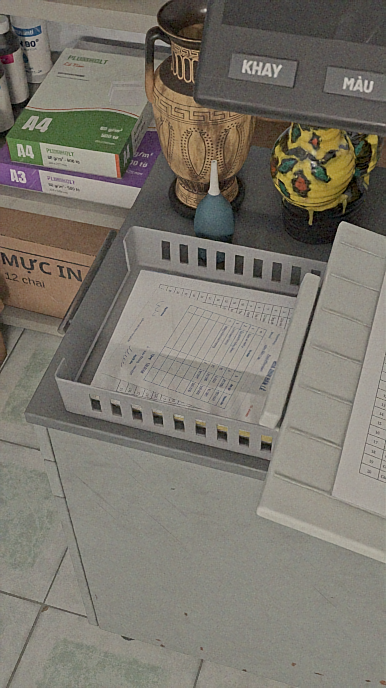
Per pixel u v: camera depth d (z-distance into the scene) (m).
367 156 1.094
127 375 1.013
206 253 1.135
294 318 0.834
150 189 1.249
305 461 0.742
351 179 1.106
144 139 1.630
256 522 1.034
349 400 0.789
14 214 1.779
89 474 1.068
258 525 1.038
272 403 0.771
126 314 1.076
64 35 1.938
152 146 1.616
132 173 1.566
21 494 1.711
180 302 1.086
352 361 0.816
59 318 1.887
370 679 1.279
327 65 0.429
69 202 1.601
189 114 1.048
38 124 1.578
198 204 1.103
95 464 1.045
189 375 1.011
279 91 0.436
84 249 1.707
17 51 1.706
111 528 1.161
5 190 1.627
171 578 1.222
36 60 1.811
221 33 0.439
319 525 0.708
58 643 1.516
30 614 1.552
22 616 1.549
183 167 1.124
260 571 1.125
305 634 1.229
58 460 1.065
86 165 1.554
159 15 1.024
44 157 1.567
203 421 0.969
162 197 1.237
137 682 1.470
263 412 0.766
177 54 1.030
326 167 1.051
